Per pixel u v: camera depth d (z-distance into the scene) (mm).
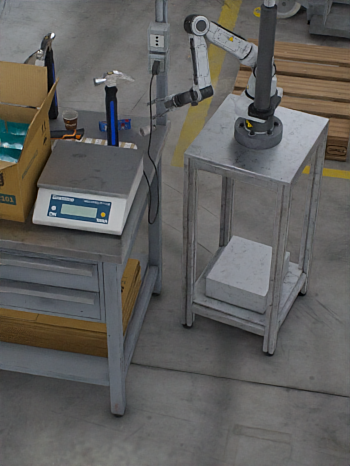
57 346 3828
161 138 3719
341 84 5265
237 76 5318
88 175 3383
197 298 4119
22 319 3787
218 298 4106
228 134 3700
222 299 4100
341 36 5807
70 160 3442
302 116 3783
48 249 3300
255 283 4039
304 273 4243
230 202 4186
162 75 3567
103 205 3330
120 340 3587
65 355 3829
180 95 3491
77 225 3324
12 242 3312
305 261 4204
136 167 3415
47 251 3307
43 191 3365
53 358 3818
